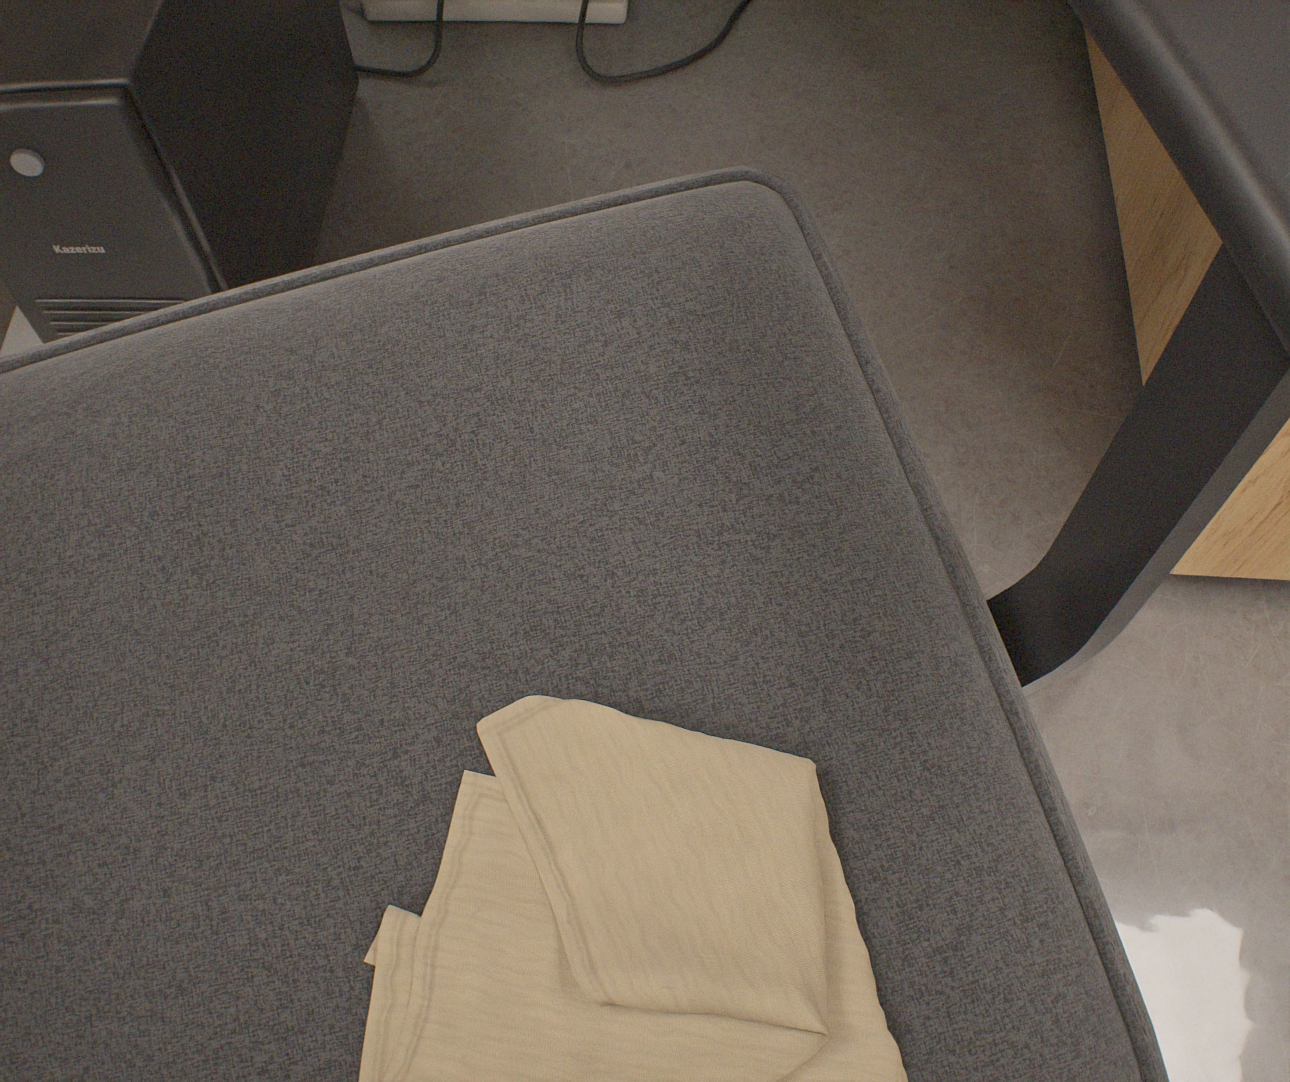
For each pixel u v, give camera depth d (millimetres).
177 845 421
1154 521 412
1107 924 423
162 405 498
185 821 424
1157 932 855
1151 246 993
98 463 483
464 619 457
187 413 496
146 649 451
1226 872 872
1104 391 1043
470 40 1219
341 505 483
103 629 454
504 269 526
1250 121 290
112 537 470
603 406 497
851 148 1155
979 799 435
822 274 538
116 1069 389
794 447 491
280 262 1002
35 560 464
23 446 488
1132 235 1042
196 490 481
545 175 1142
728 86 1189
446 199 1131
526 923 404
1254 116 291
